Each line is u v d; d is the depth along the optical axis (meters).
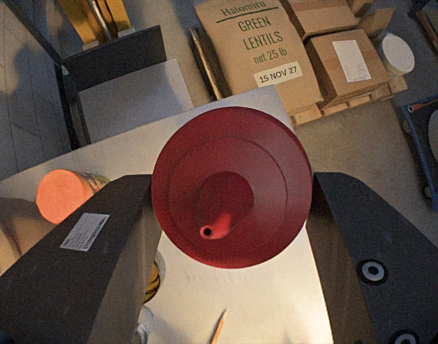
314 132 1.407
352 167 1.390
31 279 0.061
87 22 0.913
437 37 1.413
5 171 0.672
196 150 0.077
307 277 0.439
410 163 1.405
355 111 1.431
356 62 1.097
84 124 1.196
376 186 1.381
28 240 0.316
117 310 0.064
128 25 1.015
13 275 0.062
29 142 0.863
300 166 0.082
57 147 1.097
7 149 0.711
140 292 0.082
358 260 0.061
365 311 0.050
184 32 1.459
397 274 0.056
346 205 0.079
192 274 0.435
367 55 1.106
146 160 0.456
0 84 0.741
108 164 0.453
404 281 0.054
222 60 1.069
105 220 0.080
